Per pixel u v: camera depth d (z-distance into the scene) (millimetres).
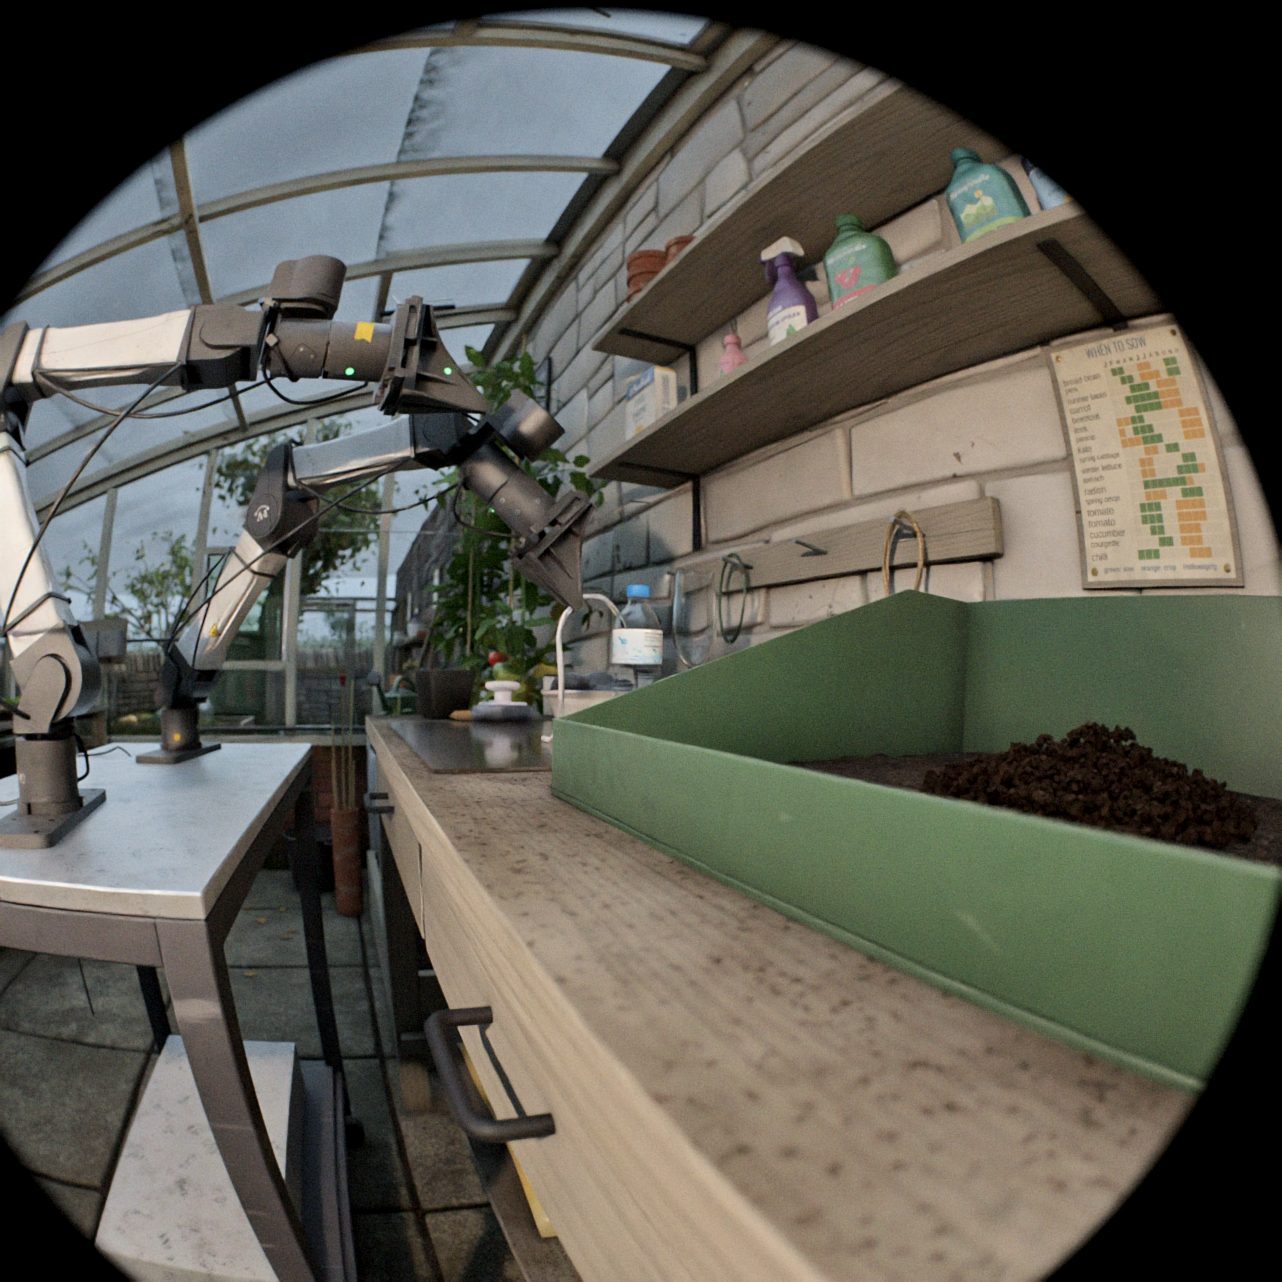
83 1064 1051
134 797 517
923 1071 109
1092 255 311
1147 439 407
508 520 704
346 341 454
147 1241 397
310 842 1022
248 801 548
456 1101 232
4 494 328
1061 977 109
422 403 513
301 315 452
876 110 436
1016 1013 119
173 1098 701
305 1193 681
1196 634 331
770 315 813
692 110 1077
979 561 682
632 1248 155
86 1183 673
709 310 1100
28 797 362
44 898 265
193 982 300
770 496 1080
